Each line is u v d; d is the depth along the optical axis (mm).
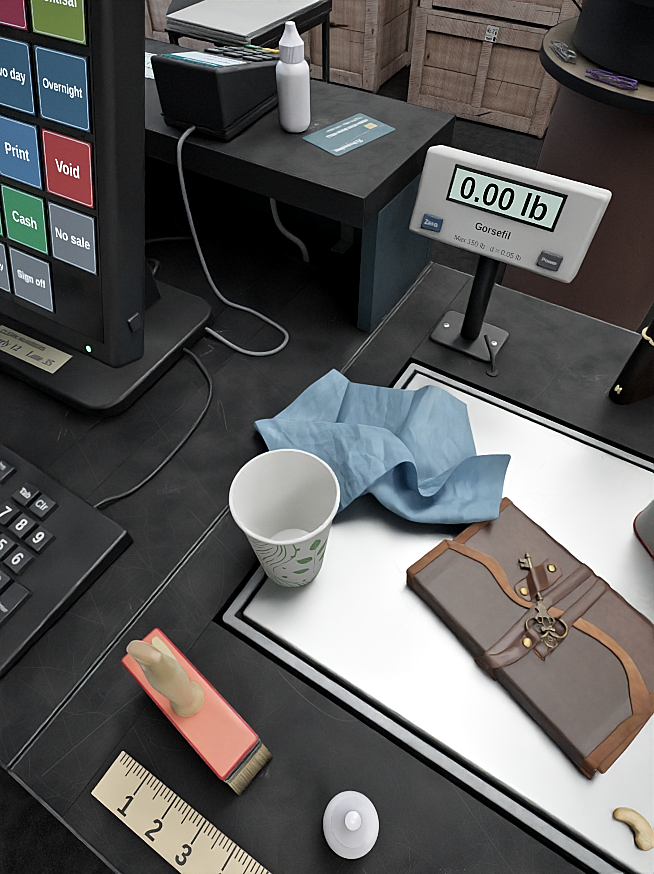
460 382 618
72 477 535
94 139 361
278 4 2139
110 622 449
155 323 637
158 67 532
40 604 442
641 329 2060
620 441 559
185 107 549
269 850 358
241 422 576
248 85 551
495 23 2716
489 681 420
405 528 500
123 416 581
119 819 369
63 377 586
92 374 588
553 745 394
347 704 414
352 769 386
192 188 862
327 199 516
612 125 1475
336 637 441
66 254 416
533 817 369
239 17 2048
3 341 619
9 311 482
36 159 390
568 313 678
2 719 406
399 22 3318
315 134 569
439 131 577
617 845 359
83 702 412
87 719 405
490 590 441
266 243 771
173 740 397
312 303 692
